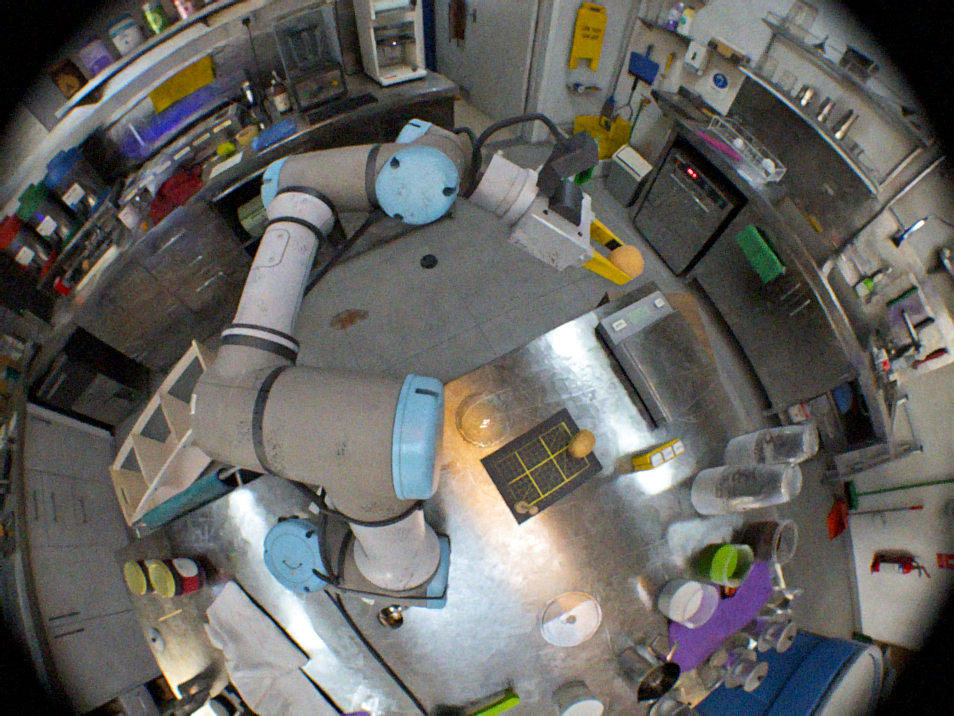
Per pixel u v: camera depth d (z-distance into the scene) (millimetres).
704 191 1219
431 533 318
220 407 162
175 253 957
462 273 1715
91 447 1016
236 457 169
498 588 478
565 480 538
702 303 1715
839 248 832
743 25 529
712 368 563
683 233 1516
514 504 522
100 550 758
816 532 1182
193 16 304
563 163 258
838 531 1125
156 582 317
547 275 1724
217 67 652
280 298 204
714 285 1506
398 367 1537
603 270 369
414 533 245
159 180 788
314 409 164
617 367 610
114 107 412
